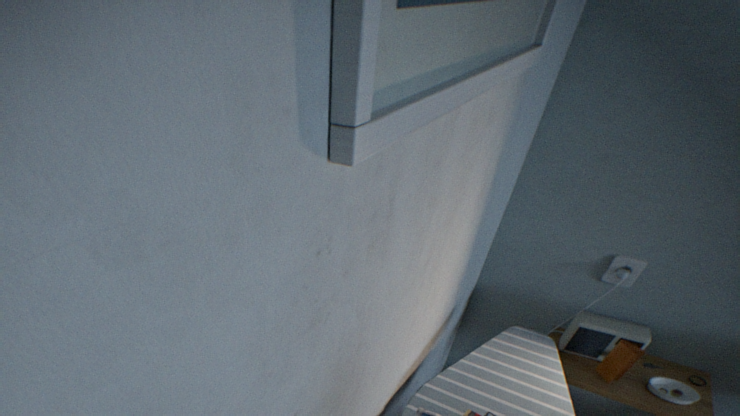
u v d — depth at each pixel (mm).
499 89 527
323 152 247
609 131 890
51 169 125
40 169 123
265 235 234
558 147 960
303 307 317
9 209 120
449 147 455
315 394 434
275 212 232
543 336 972
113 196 146
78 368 165
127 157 144
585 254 1079
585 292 1143
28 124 115
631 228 983
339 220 305
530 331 987
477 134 532
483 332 1431
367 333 501
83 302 154
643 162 892
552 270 1155
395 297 540
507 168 854
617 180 938
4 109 109
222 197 192
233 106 174
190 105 156
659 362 1128
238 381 281
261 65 177
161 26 134
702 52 745
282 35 180
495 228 1125
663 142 853
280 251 255
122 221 153
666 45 764
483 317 1390
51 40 111
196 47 148
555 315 1238
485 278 1290
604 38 803
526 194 1065
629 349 994
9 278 129
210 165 177
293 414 403
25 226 126
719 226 890
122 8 123
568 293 1172
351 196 304
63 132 124
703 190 866
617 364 1033
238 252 220
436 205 513
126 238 158
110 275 159
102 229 148
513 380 865
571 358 1146
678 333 1077
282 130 207
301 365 366
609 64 823
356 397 600
